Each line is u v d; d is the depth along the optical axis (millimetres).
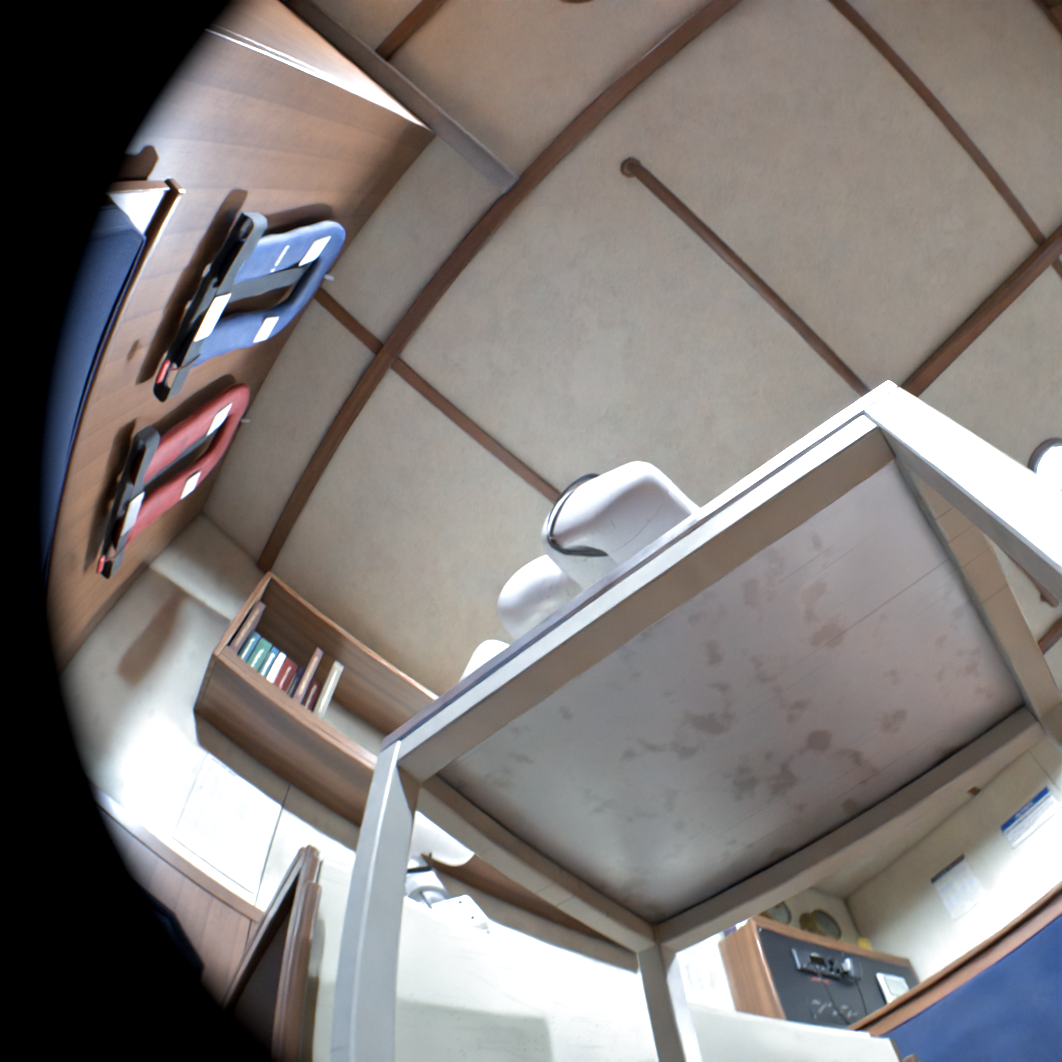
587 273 1429
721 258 1427
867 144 1476
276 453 1337
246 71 398
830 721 481
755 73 1343
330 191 894
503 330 1421
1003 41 1436
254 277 729
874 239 1574
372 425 1401
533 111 1245
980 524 298
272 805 962
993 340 1758
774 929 1775
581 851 472
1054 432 1921
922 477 356
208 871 706
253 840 855
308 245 858
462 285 1353
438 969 399
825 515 417
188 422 813
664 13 1228
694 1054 415
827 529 421
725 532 376
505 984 439
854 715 485
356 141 834
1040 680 492
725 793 483
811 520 416
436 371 1407
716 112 1360
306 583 1478
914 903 2299
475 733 381
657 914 524
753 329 1584
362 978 225
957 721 518
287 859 900
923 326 1693
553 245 1382
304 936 304
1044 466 1911
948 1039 1062
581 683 416
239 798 895
